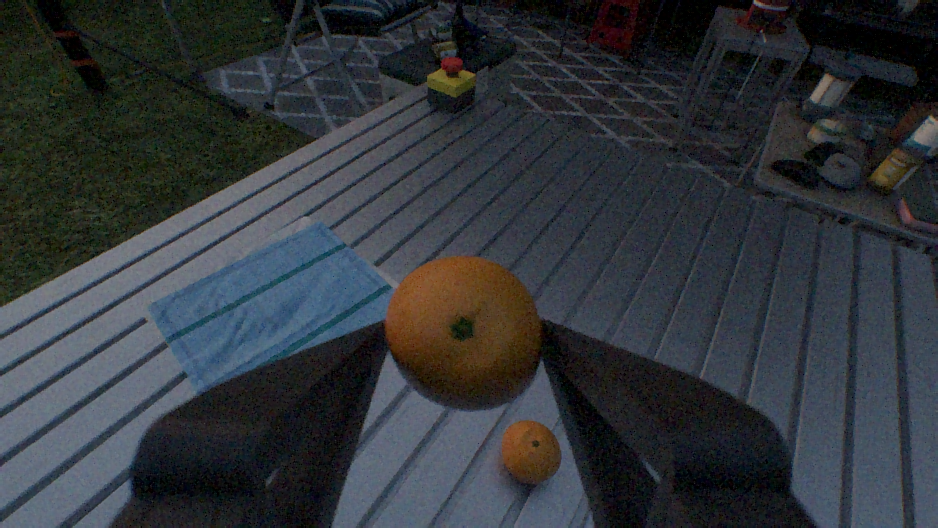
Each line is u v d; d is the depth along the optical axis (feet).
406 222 1.936
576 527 1.168
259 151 6.486
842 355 1.558
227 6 10.764
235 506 0.213
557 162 2.341
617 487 0.323
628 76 9.109
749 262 1.872
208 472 0.216
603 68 9.347
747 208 2.142
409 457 1.237
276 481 0.326
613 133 7.402
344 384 0.341
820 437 1.340
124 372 1.379
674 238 1.956
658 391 0.271
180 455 0.218
